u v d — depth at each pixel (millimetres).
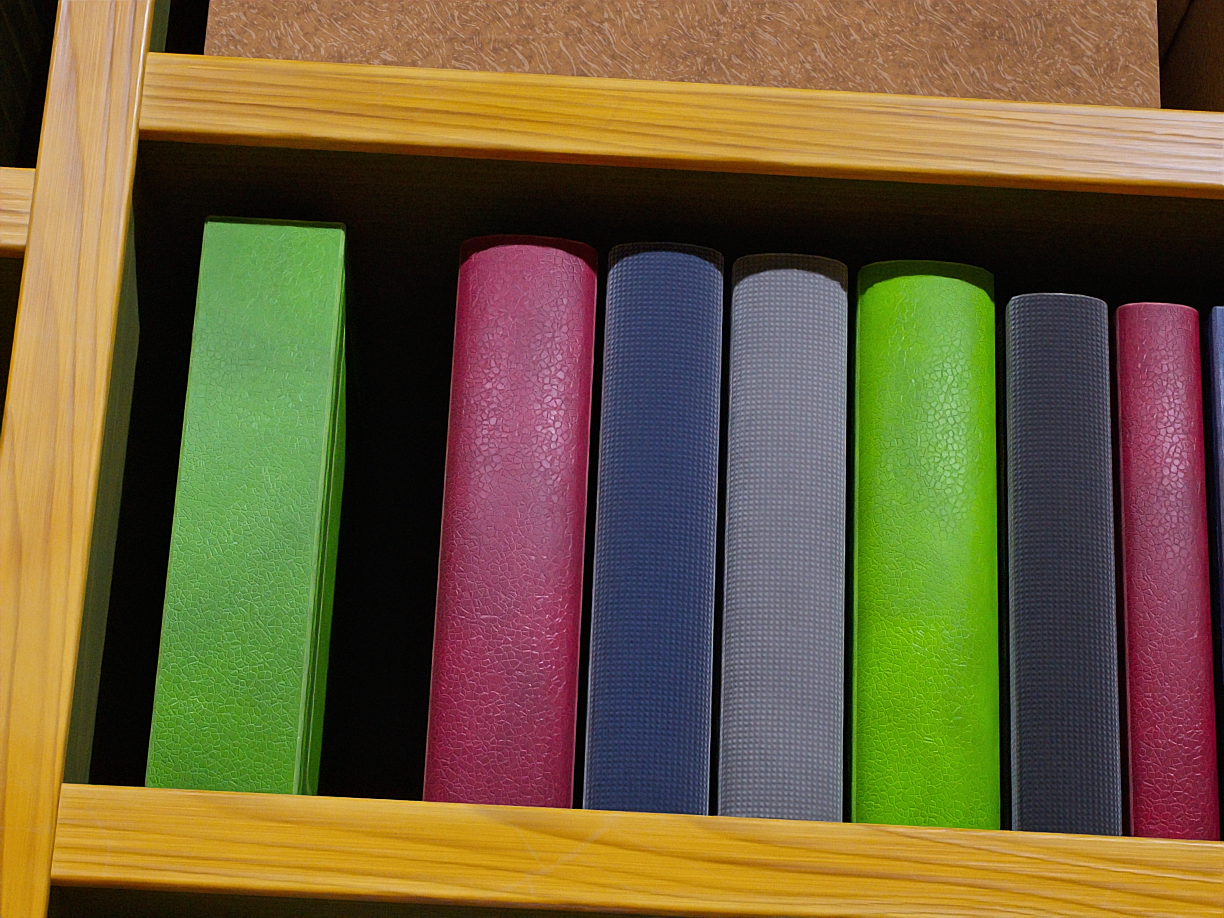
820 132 765
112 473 762
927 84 794
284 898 711
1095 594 747
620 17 799
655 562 744
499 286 774
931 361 772
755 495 758
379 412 972
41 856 680
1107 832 723
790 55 796
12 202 748
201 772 717
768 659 739
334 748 841
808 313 777
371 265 849
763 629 743
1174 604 749
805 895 686
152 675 862
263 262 771
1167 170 765
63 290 736
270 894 685
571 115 764
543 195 795
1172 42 911
